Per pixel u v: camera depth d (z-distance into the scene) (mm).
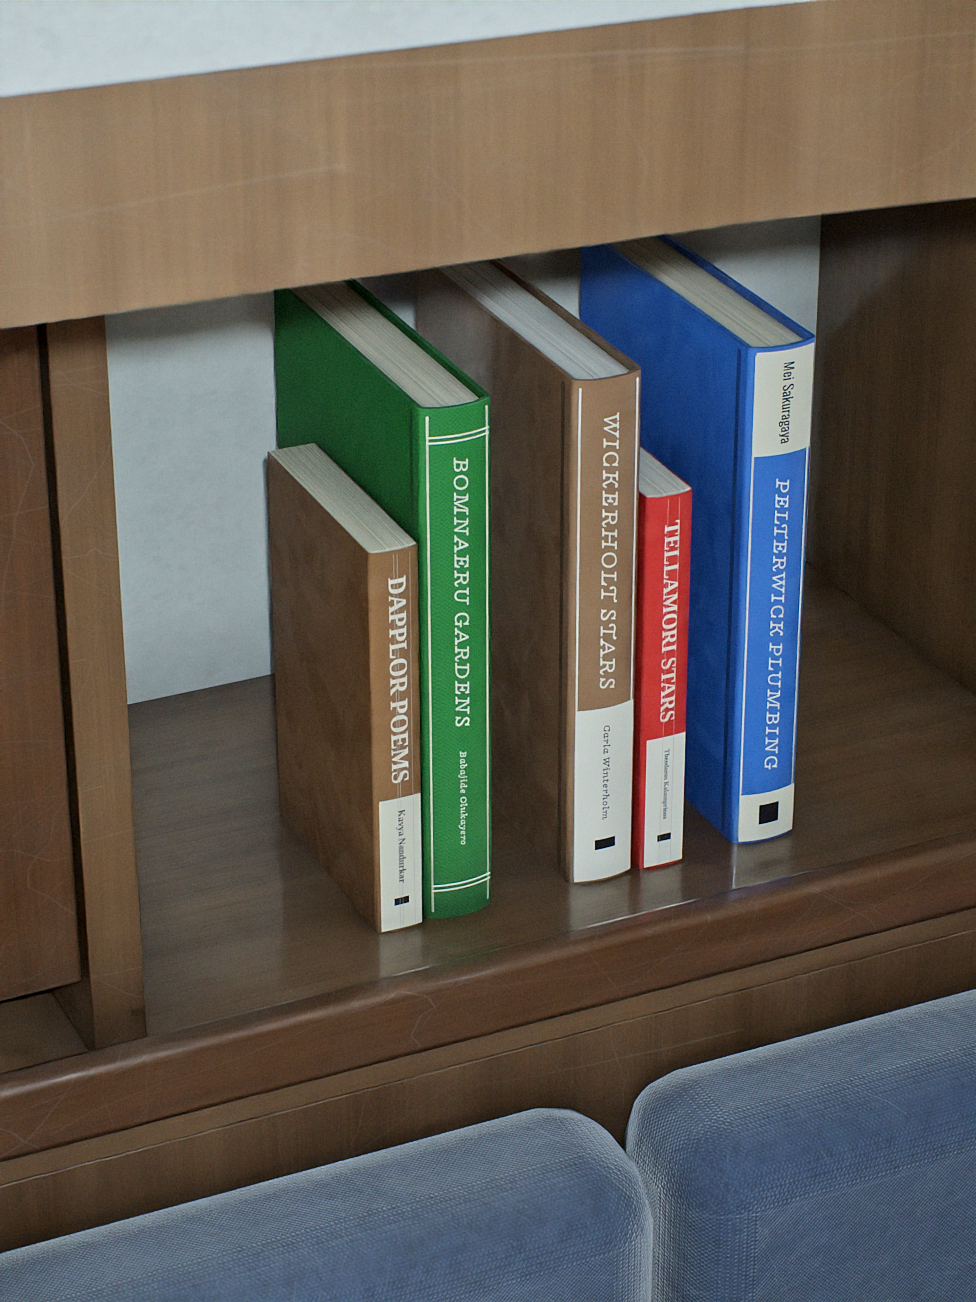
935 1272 1406
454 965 1334
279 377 1463
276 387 1561
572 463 1362
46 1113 1271
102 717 1266
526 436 1398
